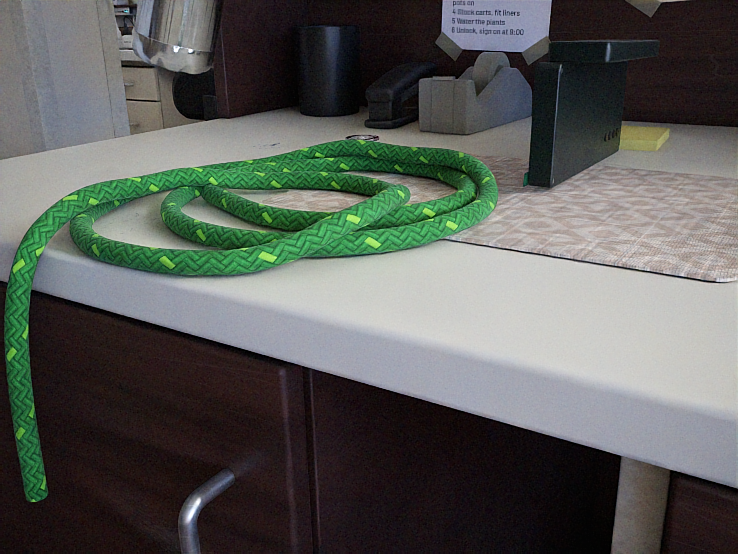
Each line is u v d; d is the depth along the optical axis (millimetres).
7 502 518
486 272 351
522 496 674
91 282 386
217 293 338
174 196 457
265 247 350
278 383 333
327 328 307
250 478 364
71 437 444
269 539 371
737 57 717
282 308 318
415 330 290
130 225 443
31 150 879
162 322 364
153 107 2484
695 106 750
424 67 827
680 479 248
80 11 870
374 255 379
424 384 288
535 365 261
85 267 385
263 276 353
